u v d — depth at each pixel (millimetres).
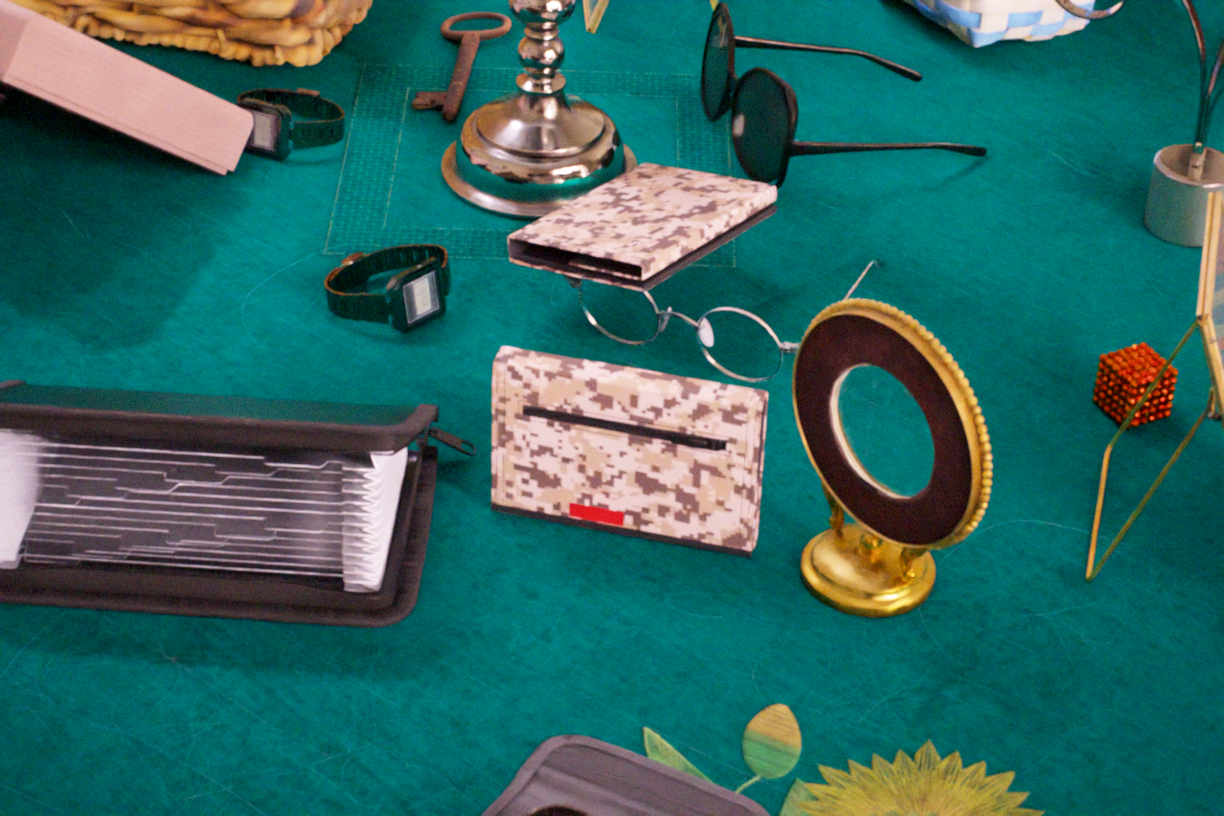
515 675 1075
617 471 1136
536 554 1144
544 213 1388
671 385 1109
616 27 1590
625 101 1508
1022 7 1549
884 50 1575
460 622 1103
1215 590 1135
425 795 1012
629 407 1115
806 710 1061
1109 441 1230
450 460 1202
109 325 1291
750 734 1048
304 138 1430
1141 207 1422
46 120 1470
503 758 1032
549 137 1393
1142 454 1222
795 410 1133
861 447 1221
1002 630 1108
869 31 1597
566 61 1549
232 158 1418
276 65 1535
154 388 1245
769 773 1029
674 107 1504
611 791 1015
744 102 1427
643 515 1147
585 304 1320
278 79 1520
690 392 1105
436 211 1395
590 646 1092
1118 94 1536
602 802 1010
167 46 1536
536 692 1066
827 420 1118
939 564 1146
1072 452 1222
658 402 1109
